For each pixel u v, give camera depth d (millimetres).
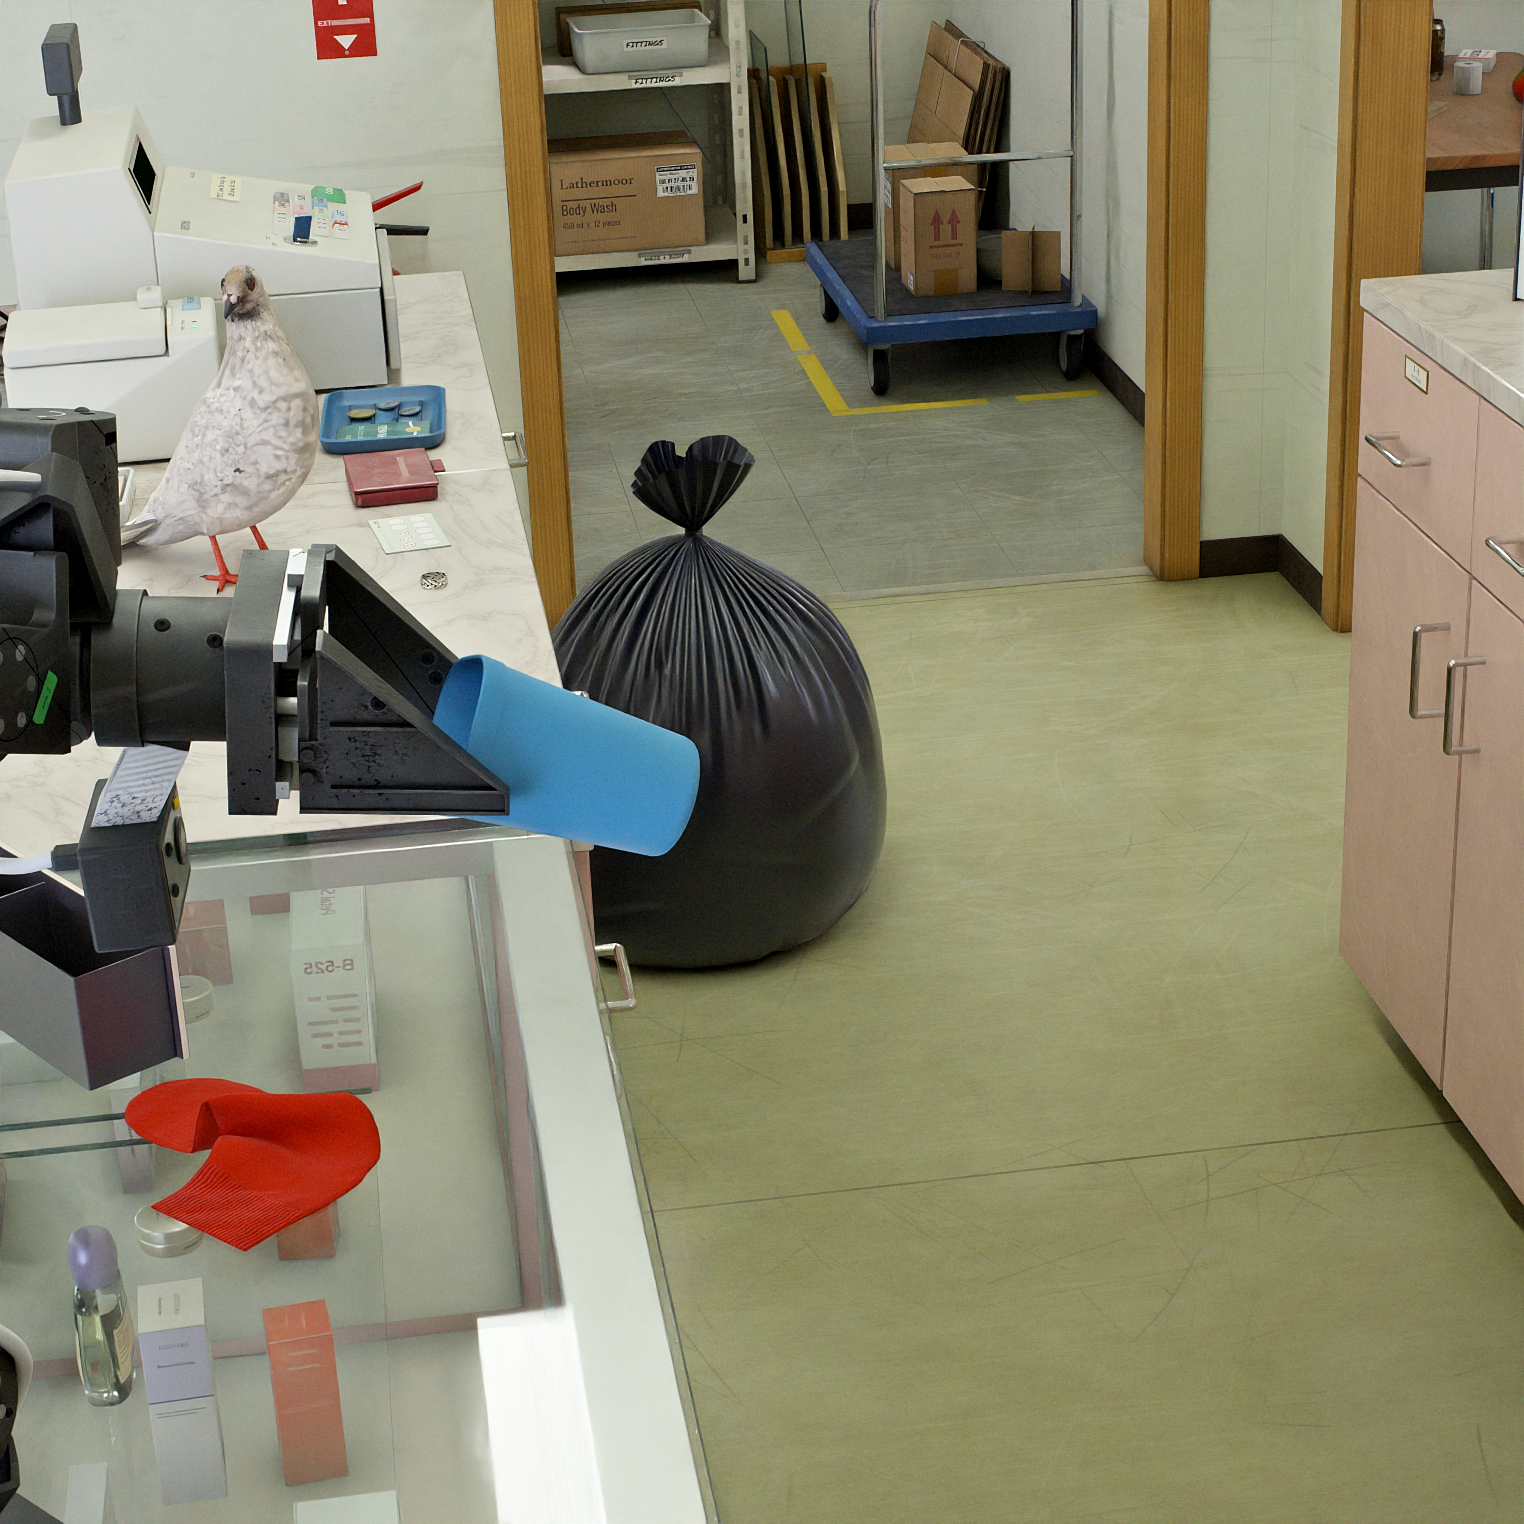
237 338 2330
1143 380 5852
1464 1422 2851
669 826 1192
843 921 3900
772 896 3708
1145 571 5085
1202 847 4065
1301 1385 2917
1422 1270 3094
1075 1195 3257
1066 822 4158
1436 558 3115
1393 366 3190
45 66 2956
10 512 1087
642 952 3743
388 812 1150
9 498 1093
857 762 3753
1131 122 5759
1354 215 4526
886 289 6005
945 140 6932
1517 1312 3016
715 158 7374
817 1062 3555
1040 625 4873
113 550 1142
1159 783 4269
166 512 2413
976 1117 3421
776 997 3711
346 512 2578
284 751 1137
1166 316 4870
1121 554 5177
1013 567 5137
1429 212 5711
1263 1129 3370
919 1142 3374
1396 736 3292
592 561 5251
